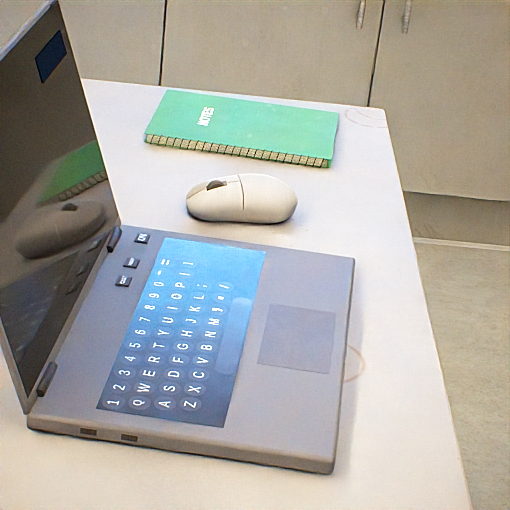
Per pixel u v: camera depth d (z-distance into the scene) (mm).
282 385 999
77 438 939
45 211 1019
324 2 2643
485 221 2944
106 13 2657
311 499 904
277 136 1466
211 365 1013
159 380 986
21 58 1014
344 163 1447
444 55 2694
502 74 2713
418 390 1044
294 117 1524
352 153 1475
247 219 1275
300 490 912
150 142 1431
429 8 2648
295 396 987
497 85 2724
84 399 954
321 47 2688
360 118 1577
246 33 2675
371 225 1311
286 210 1278
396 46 2686
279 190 1283
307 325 1084
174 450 932
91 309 1071
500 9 2648
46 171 1034
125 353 1015
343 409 1009
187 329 1057
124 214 1274
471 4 2643
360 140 1513
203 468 923
